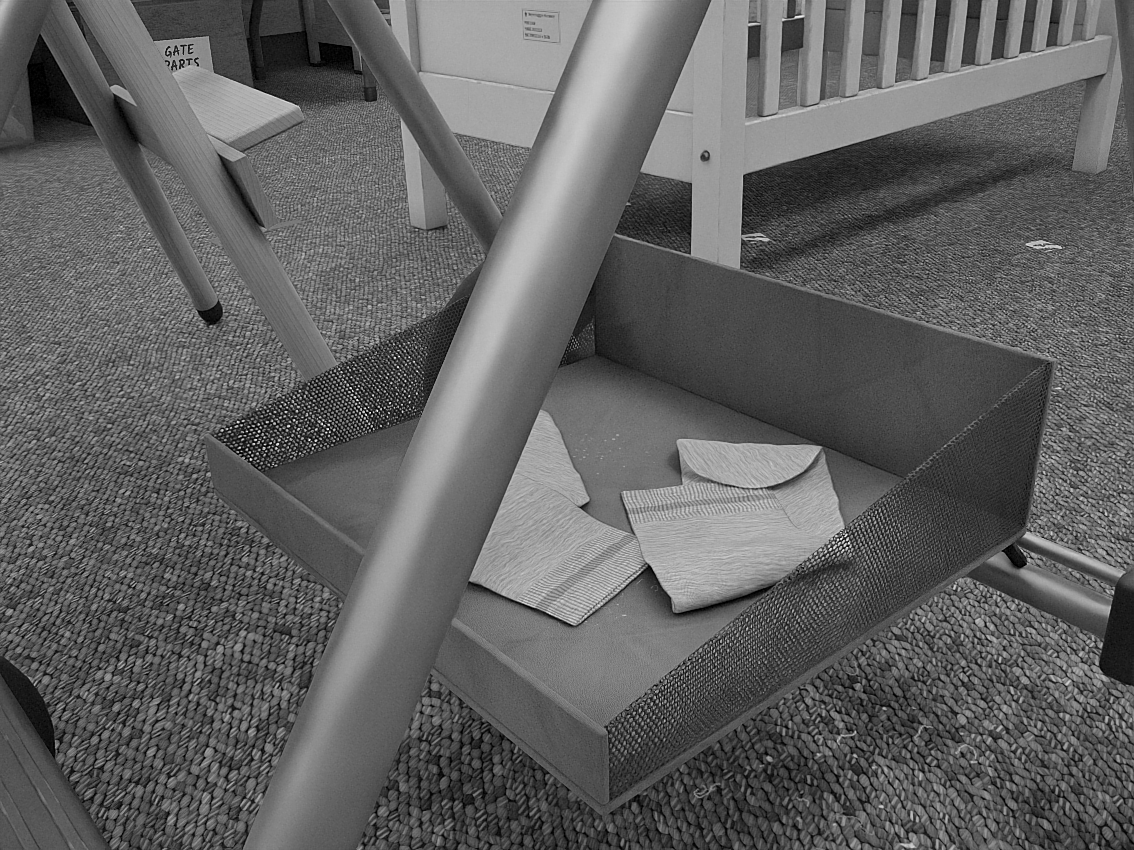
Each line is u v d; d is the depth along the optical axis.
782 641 0.464
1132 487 0.971
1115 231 1.642
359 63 3.255
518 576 0.552
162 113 0.862
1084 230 1.651
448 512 0.246
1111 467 1.004
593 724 0.409
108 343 1.368
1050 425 1.083
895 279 1.483
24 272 1.640
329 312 1.441
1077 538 0.901
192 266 1.350
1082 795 0.653
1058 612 0.627
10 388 1.251
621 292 0.779
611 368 0.798
